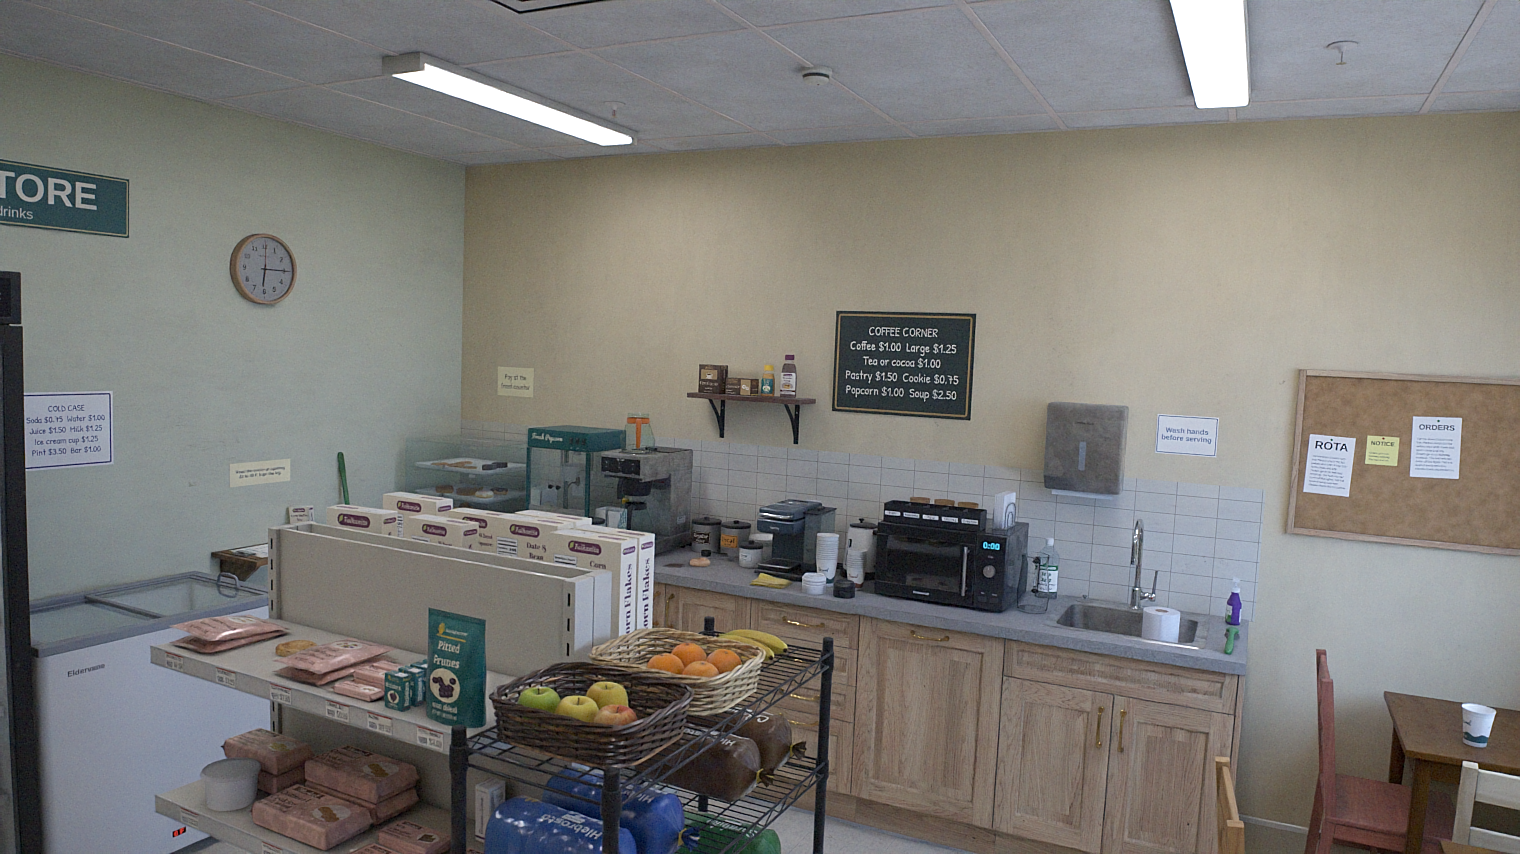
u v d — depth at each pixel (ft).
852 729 12.415
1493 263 10.774
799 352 14.618
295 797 6.758
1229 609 11.772
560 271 16.469
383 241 15.786
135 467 12.454
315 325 14.756
